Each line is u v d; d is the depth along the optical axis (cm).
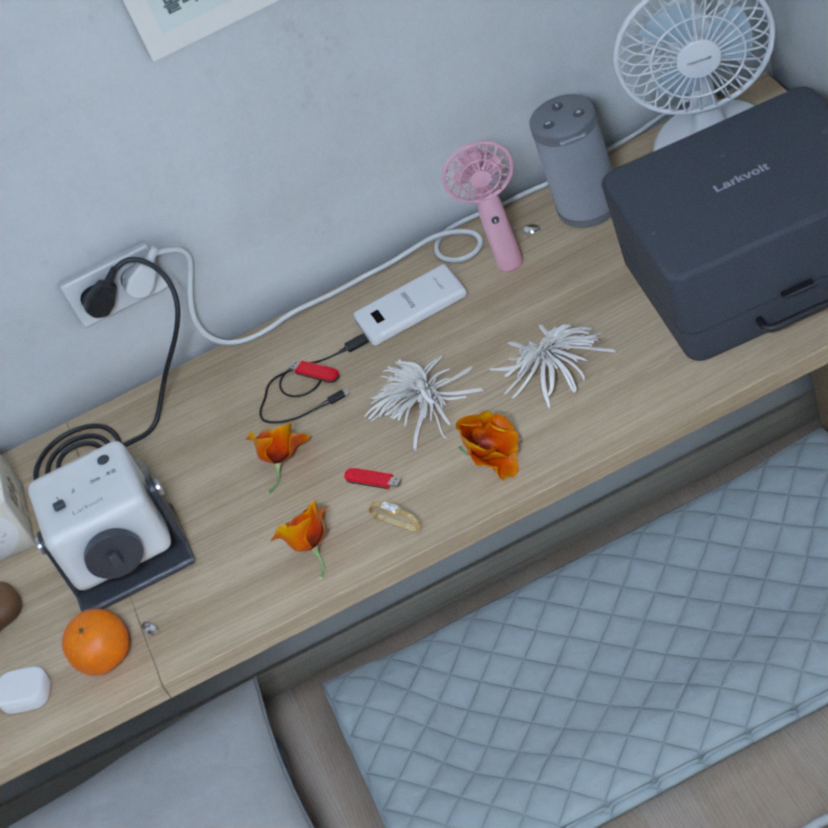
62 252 227.9
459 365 227.3
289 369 235.4
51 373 238.6
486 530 209.9
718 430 291.1
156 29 213.0
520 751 266.0
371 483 217.0
